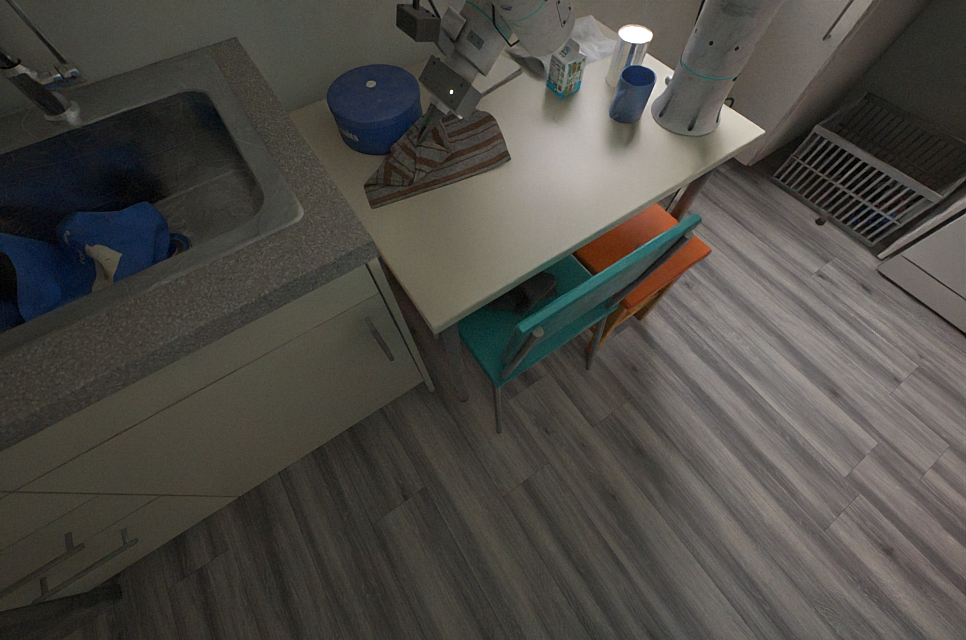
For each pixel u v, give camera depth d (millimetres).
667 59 1648
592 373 1377
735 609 1062
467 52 680
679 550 1127
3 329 581
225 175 820
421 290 686
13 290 636
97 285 674
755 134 866
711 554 1122
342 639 1039
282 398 791
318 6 810
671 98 845
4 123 642
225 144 775
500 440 1274
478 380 1368
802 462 1235
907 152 1730
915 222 1680
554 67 892
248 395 712
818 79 1400
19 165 633
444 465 1239
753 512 1171
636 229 1109
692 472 1224
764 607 1064
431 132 813
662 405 1322
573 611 1063
